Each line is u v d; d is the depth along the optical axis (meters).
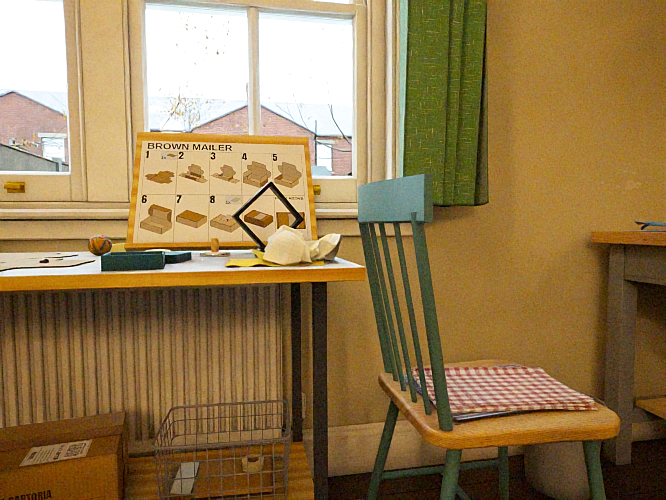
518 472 1.483
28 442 0.954
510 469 1.501
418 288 1.502
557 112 1.561
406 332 1.503
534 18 1.522
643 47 1.610
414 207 0.751
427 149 1.268
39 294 1.197
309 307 1.434
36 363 1.203
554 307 1.606
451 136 1.290
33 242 1.270
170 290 1.265
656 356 1.704
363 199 0.920
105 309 1.229
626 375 1.504
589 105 1.583
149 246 1.021
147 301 1.255
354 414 1.486
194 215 1.087
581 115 1.579
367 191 0.893
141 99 1.385
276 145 1.215
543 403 0.891
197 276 0.665
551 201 1.577
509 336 1.579
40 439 0.967
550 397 0.920
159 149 1.148
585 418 0.852
